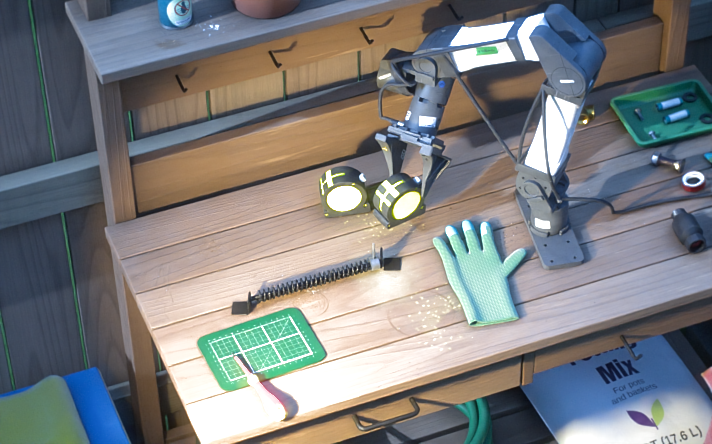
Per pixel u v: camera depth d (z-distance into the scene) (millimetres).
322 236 3636
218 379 3396
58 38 3524
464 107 3835
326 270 3575
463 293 3510
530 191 3546
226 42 3323
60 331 3973
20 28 3483
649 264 3573
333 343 3452
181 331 3478
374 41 3649
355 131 3772
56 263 3856
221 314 3505
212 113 3761
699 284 3535
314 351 3436
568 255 3576
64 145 3679
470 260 3576
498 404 4147
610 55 3888
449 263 3564
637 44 3896
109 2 3357
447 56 3432
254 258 3600
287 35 3359
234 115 3773
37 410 3801
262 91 3770
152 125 3725
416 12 3641
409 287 3542
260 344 3450
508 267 3559
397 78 3526
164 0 3309
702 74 4172
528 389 4114
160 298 3535
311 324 3488
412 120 3523
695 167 3746
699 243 3588
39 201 3689
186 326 3486
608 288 3532
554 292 3528
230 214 3680
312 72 3787
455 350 3436
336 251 3608
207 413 3347
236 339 3459
